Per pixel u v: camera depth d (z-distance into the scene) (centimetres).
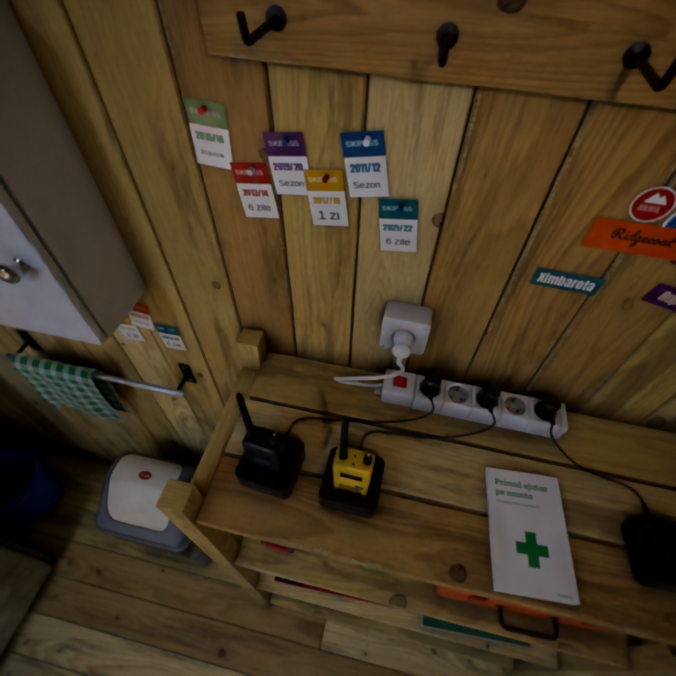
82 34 47.6
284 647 146.3
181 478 127.7
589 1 34.7
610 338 65.6
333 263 66.2
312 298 73.7
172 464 131.7
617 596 60.6
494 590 60.2
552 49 37.7
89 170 62.2
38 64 51.3
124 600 153.6
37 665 141.1
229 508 66.6
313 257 66.2
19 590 141.6
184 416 127.9
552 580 60.6
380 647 147.2
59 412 150.2
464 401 77.6
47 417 157.6
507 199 51.8
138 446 161.4
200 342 93.0
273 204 59.8
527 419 73.8
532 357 73.0
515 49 38.3
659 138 43.1
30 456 168.7
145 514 127.3
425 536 64.9
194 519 65.4
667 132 42.6
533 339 69.6
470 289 64.3
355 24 39.5
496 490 68.6
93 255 66.2
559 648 84.0
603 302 60.6
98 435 161.1
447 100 44.7
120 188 63.9
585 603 59.9
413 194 54.0
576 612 59.2
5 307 69.6
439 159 49.8
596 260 55.6
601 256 55.0
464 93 43.8
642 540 61.3
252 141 53.2
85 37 47.8
